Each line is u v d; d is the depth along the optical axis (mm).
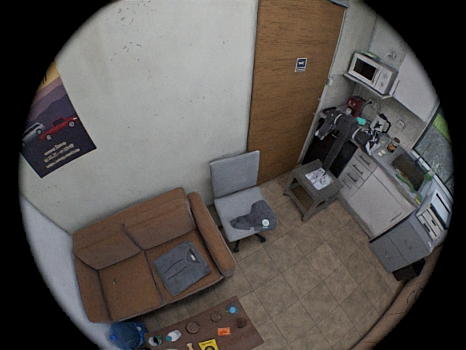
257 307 1498
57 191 947
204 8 695
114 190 1263
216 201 1687
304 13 884
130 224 1169
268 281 1654
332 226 2012
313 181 1805
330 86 1645
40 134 647
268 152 1902
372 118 1830
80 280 1017
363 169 1673
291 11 847
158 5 582
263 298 1551
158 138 1168
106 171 1110
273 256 1812
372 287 1523
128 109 913
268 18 843
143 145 1142
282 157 2132
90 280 1074
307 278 1659
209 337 1018
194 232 1529
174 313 1429
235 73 1094
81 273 1054
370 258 1737
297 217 2090
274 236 1948
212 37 845
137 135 1065
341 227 2000
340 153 1843
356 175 1784
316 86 1496
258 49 989
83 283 1008
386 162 1437
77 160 919
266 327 1376
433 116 1131
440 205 1122
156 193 1546
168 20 668
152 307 1132
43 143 691
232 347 976
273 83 1255
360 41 1315
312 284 1618
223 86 1128
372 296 1459
